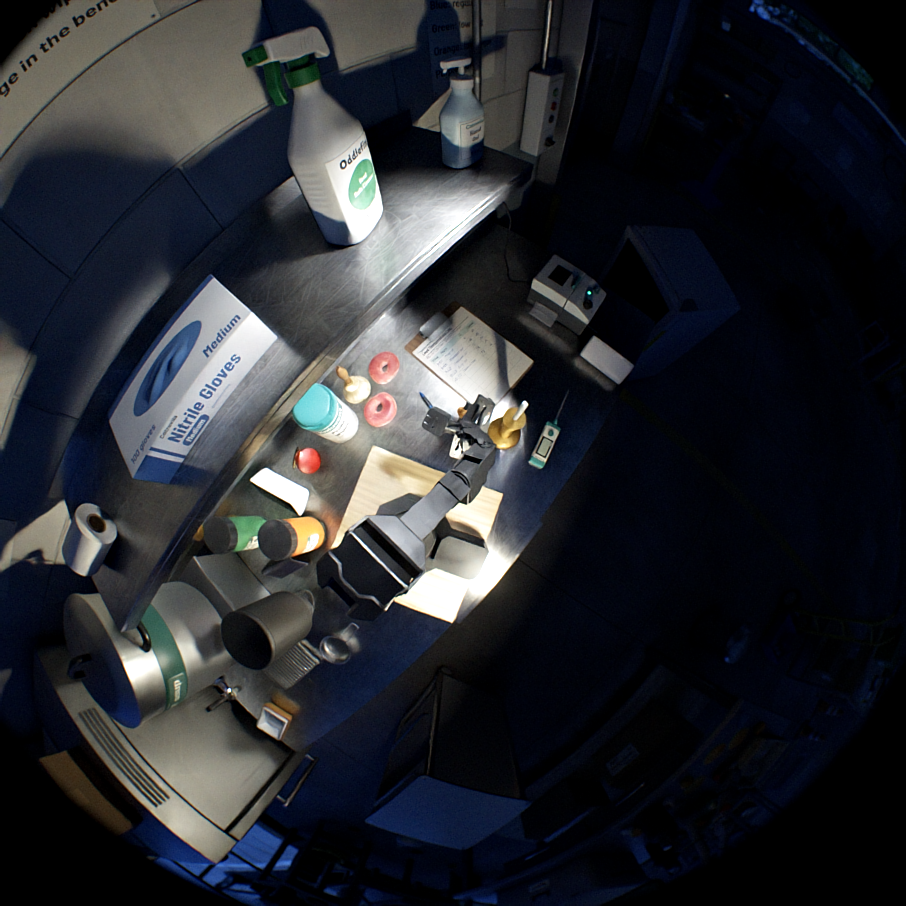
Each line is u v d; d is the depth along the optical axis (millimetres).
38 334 184
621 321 900
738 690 895
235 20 140
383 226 384
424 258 375
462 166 414
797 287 1561
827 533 1139
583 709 1124
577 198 2315
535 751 1039
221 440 303
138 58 96
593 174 2449
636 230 1089
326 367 355
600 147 2651
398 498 760
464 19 332
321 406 661
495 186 401
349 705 588
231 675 609
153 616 340
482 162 426
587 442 790
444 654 1340
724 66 1480
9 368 152
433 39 345
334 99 218
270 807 774
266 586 715
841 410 1448
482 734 807
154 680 243
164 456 268
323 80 303
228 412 313
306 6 179
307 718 566
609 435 1661
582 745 912
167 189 256
